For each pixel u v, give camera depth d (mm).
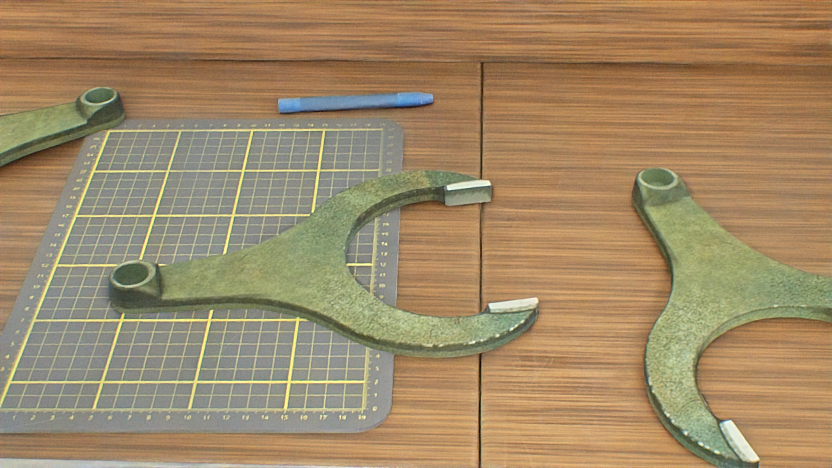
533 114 868
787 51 909
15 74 925
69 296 712
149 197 790
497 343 668
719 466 600
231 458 613
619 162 818
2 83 915
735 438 601
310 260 718
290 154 828
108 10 915
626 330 685
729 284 697
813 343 674
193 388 650
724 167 811
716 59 916
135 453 617
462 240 753
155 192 795
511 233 758
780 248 741
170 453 617
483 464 608
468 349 663
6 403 643
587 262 734
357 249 743
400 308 703
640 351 671
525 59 923
